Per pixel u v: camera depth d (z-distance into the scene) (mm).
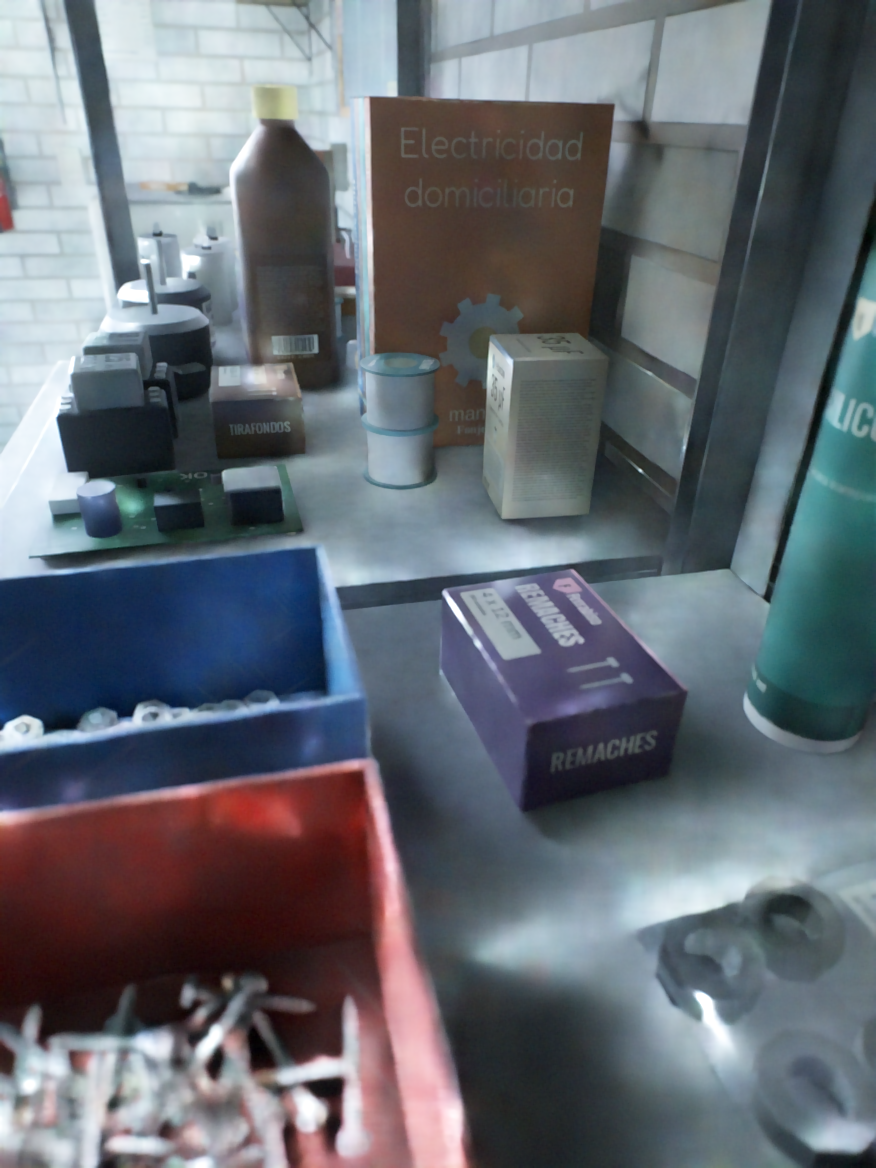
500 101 525
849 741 340
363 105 528
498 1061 226
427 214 550
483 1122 213
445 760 331
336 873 237
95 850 210
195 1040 226
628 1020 238
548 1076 223
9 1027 216
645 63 559
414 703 363
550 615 345
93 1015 232
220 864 224
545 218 570
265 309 719
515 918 267
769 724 345
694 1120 214
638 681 306
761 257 384
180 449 624
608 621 342
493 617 342
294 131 670
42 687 327
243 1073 206
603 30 614
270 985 241
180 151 2684
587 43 643
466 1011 239
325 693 363
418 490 567
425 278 572
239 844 221
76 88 2531
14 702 327
